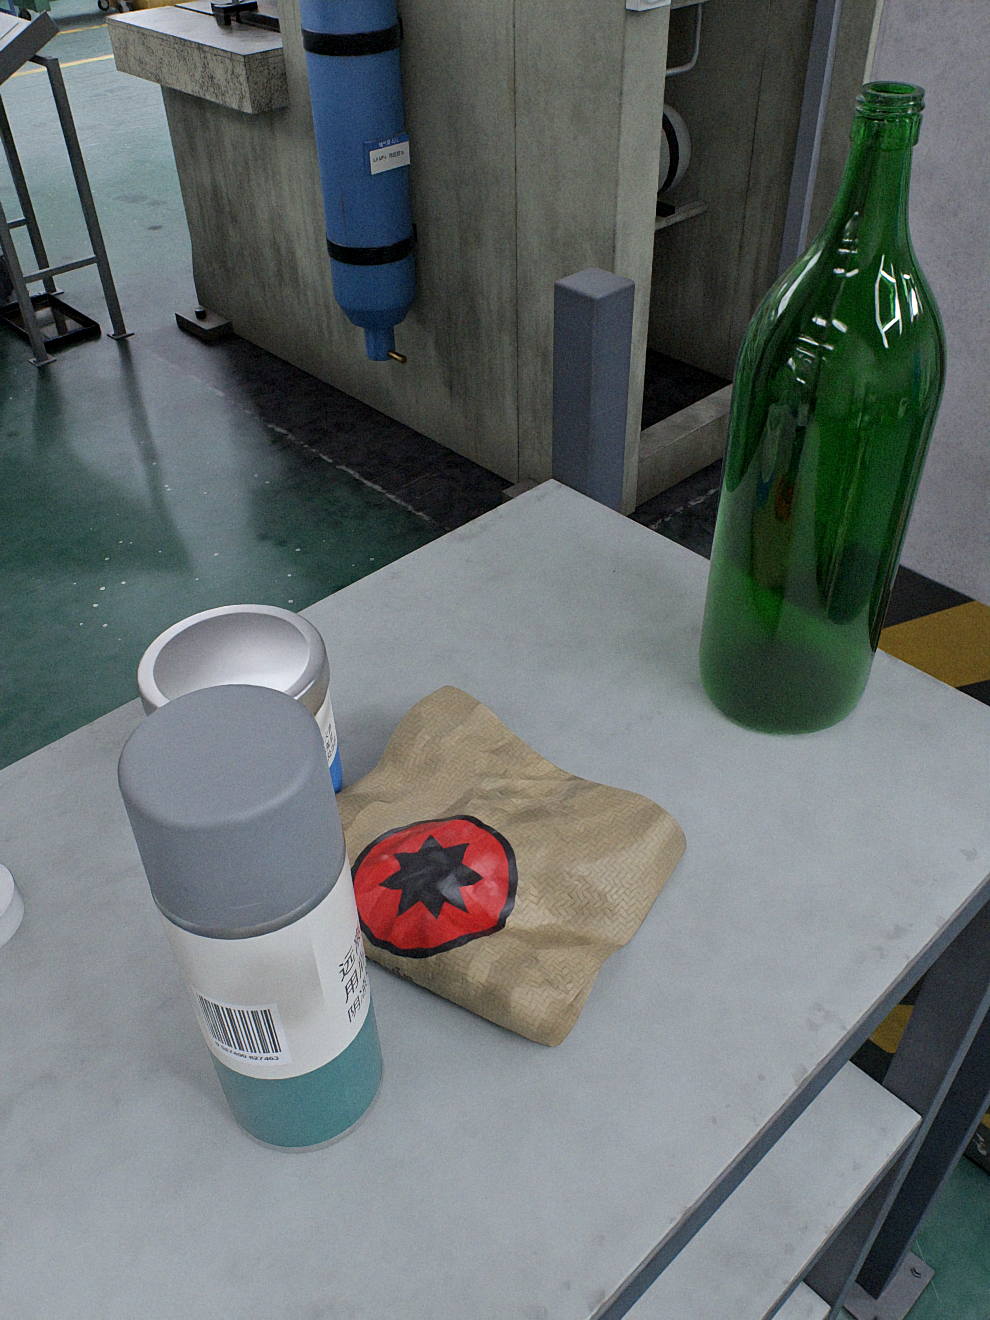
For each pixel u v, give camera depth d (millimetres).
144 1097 462
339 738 623
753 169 3419
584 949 493
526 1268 409
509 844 516
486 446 3391
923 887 539
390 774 574
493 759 567
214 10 3629
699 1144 444
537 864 513
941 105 1053
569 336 749
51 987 503
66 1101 461
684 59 3415
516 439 3267
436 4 2699
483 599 719
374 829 532
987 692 1331
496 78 2670
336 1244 416
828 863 551
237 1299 402
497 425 3303
